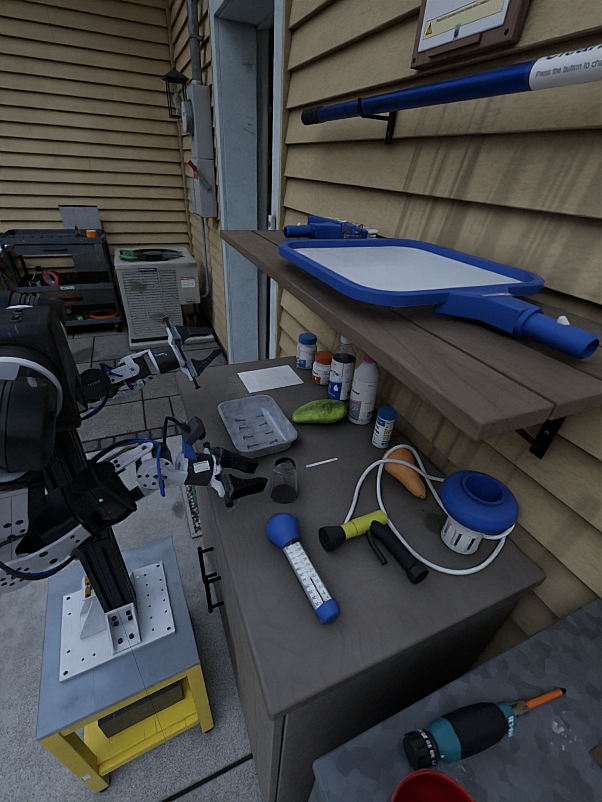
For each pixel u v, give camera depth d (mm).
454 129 667
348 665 492
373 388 894
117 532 1620
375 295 425
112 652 805
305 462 823
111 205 3388
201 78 2172
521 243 595
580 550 591
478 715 395
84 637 832
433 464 887
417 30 681
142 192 3429
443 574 612
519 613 720
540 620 684
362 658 500
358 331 419
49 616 879
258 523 677
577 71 426
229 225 2351
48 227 3294
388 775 376
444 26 625
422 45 674
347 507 721
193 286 3081
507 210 615
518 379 341
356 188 998
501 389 322
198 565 1510
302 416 919
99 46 2827
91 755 874
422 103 648
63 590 932
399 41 765
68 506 505
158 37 2926
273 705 451
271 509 706
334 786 367
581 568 591
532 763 390
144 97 3084
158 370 802
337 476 792
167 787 974
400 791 303
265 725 590
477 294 438
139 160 3301
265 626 527
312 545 644
